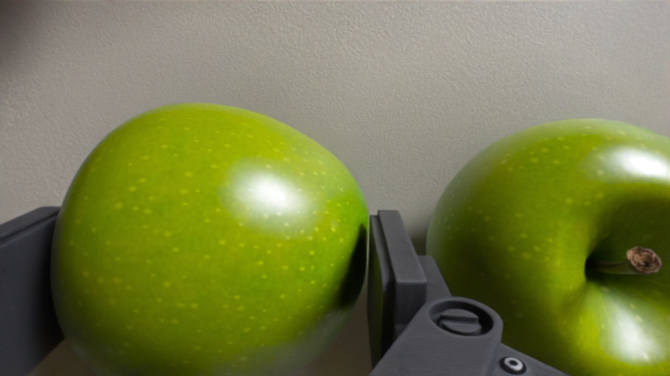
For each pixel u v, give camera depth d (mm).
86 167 87
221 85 155
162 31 153
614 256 101
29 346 89
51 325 95
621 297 97
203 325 80
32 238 89
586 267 103
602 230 93
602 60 160
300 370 158
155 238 77
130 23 153
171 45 154
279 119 156
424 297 67
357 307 158
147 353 81
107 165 84
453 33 158
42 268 92
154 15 153
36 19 152
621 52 160
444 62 158
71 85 153
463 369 50
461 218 102
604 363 87
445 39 158
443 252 106
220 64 155
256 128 96
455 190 110
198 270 78
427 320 60
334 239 92
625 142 92
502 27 158
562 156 93
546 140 98
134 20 153
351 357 159
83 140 153
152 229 77
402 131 158
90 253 78
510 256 90
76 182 86
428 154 158
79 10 152
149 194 79
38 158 153
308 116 156
